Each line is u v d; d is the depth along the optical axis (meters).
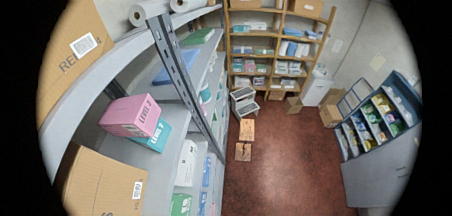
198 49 0.719
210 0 0.764
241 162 1.657
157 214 0.195
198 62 0.644
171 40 0.255
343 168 1.261
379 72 0.861
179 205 0.351
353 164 1.074
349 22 1.045
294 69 1.743
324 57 1.733
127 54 0.136
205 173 0.731
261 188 1.383
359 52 1.190
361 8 0.759
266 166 1.583
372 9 0.612
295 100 2.155
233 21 1.497
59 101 0.054
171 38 0.253
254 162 1.641
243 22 1.460
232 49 1.733
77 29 0.065
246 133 1.106
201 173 0.546
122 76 0.448
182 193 0.458
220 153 1.144
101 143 0.325
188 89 0.399
